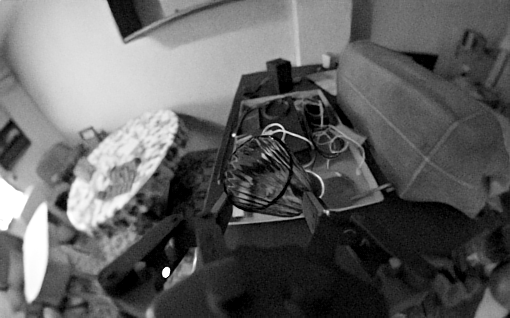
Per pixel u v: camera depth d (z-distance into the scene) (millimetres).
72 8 458
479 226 188
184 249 77
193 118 1429
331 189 346
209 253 51
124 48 851
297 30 841
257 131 429
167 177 789
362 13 818
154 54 945
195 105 1324
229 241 305
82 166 709
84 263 847
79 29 603
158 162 751
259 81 888
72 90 954
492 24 538
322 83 741
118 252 1005
